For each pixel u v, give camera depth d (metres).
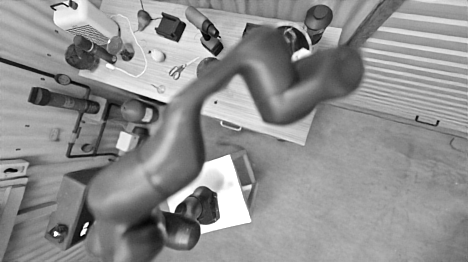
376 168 1.430
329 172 1.509
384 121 1.439
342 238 1.453
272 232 1.584
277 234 1.573
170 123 0.231
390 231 1.380
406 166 1.384
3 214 0.907
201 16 0.639
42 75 0.925
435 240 1.312
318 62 0.227
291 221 1.553
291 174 1.579
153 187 0.222
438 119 1.205
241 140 1.707
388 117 1.392
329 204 1.492
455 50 0.636
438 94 0.927
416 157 1.373
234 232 1.663
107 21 0.911
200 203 0.760
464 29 0.541
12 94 0.843
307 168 1.552
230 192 0.878
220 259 1.677
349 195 1.462
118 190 0.215
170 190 0.236
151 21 0.961
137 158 0.225
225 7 0.846
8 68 0.812
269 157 1.635
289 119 0.278
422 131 1.375
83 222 1.191
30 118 0.933
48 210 1.115
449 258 1.286
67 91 1.052
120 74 0.986
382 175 1.417
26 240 1.101
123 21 1.007
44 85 0.942
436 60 0.708
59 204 1.156
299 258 1.518
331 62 0.213
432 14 0.538
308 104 0.253
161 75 0.922
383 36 0.679
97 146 1.285
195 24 0.662
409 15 0.561
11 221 0.948
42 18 0.858
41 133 0.995
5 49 0.782
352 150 1.479
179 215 0.584
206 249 1.716
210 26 0.637
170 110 0.233
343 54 0.211
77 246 1.476
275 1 0.729
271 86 0.256
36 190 1.072
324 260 1.473
